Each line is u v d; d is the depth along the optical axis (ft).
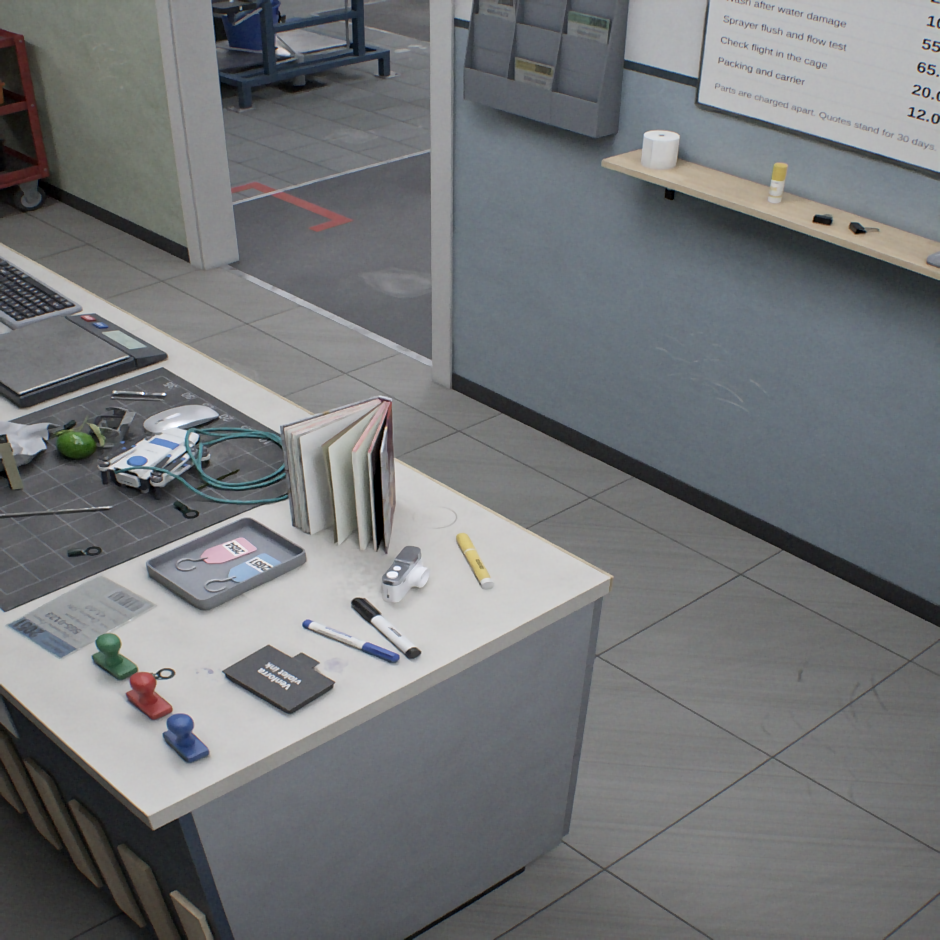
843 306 8.724
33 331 7.586
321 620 5.672
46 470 6.580
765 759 8.561
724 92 8.365
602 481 11.225
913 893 7.595
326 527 6.209
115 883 6.550
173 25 12.403
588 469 11.373
